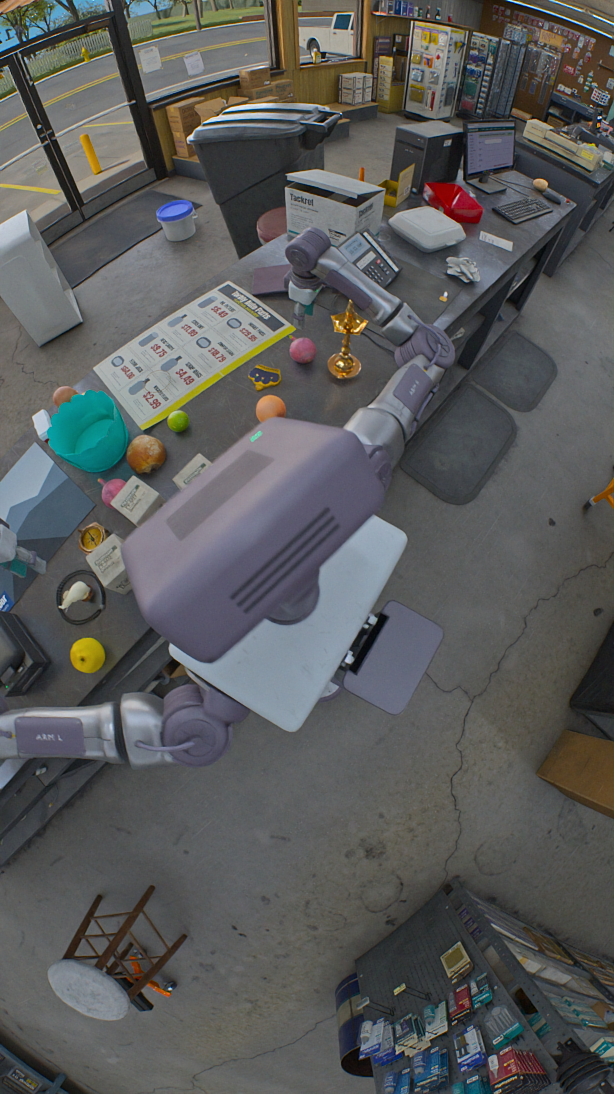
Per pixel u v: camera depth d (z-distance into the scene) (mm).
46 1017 975
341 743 1634
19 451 1014
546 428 2066
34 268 1894
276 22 2087
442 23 2750
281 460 277
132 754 447
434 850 1433
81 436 1009
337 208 1033
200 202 2971
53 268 2334
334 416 987
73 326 2465
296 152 1461
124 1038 974
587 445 2023
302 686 444
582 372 2195
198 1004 1136
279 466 272
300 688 443
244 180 1670
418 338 674
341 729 1654
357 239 1040
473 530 1902
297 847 1483
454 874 1377
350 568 483
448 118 3913
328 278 679
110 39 1518
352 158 3216
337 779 1582
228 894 1407
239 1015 1107
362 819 1513
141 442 921
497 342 2276
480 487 1962
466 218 1243
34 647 809
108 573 782
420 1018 660
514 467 1997
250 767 1617
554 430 2061
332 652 454
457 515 1930
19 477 984
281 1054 963
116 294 2581
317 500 260
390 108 3799
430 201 1295
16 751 412
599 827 1352
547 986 552
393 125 3669
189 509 297
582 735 1403
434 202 1270
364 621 477
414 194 1350
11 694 746
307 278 715
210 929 1334
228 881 1431
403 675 474
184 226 2636
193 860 1471
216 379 1040
